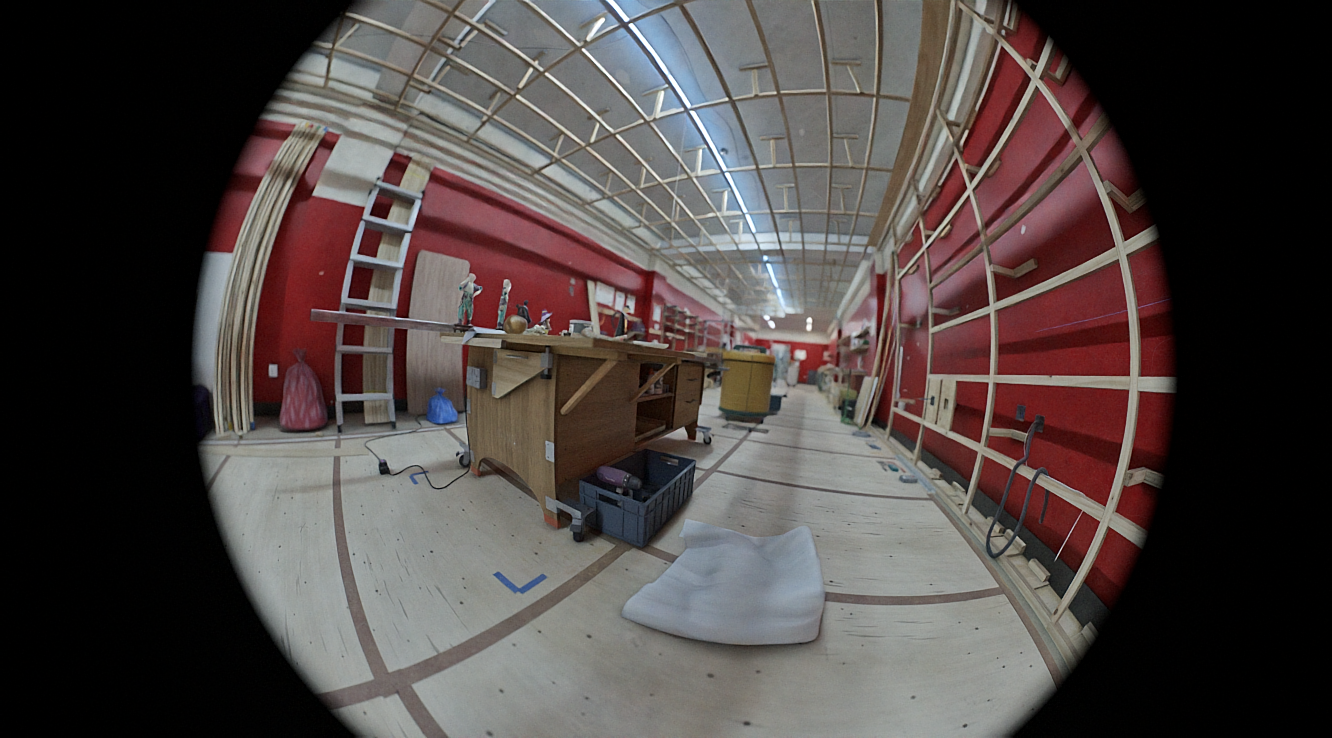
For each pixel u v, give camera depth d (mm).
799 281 6805
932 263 1820
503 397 986
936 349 1824
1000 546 497
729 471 1730
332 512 359
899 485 1403
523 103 1329
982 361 1098
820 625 491
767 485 1524
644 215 4255
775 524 1086
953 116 770
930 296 1627
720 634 458
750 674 362
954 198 1193
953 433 1158
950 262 1472
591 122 2056
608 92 1657
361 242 1107
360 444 891
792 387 11208
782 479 1617
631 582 685
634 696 293
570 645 403
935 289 1813
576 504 908
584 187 3268
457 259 2074
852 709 195
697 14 837
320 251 696
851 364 6530
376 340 1263
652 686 327
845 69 1057
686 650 443
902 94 1041
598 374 836
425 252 1734
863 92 1002
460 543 628
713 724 229
